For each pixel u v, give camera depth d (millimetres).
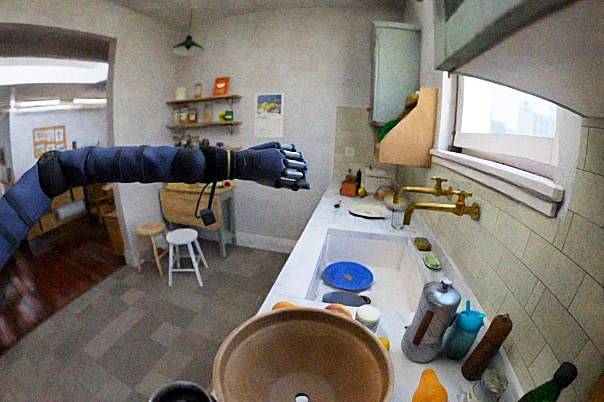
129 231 2053
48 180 285
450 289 418
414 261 954
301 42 1980
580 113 194
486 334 351
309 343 443
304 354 436
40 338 946
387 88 1415
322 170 2335
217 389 265
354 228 1183
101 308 1475
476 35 137
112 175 351
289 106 2208
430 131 1080
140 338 1311
